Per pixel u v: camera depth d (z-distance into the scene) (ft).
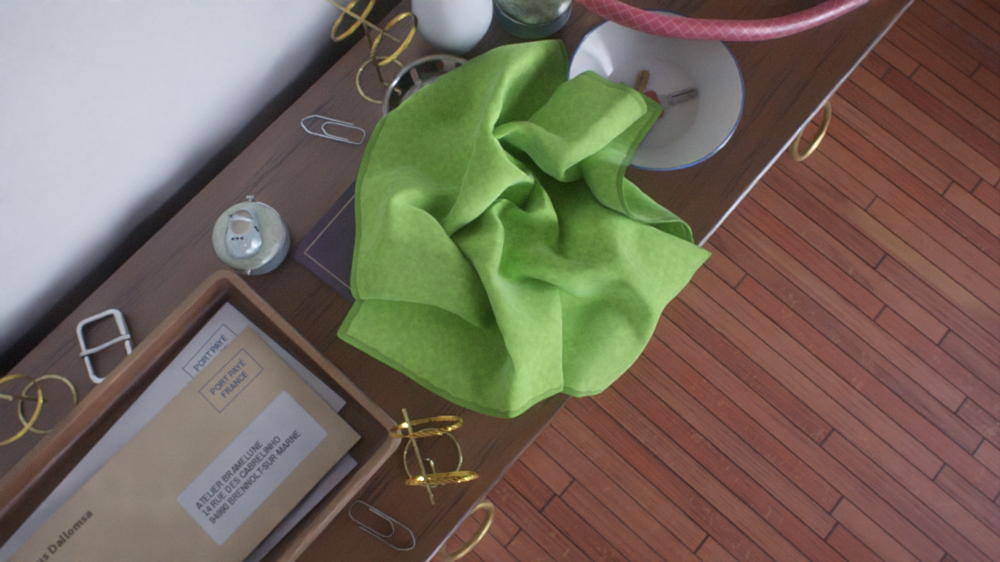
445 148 1.799
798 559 4.131
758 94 1.915
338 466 1.656
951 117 4.781
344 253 1.753
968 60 4.879
